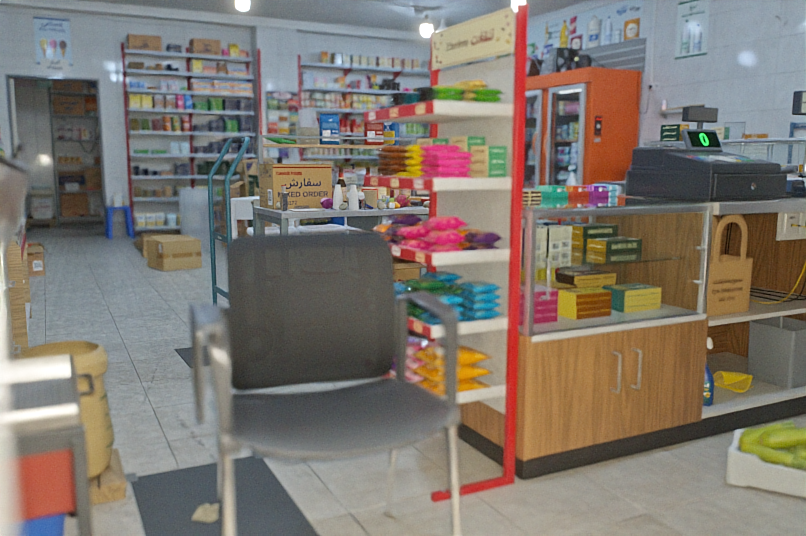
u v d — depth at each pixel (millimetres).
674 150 2761
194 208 10322
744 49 7021
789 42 6597
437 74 2574
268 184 3897
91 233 10271
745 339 3443
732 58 7148
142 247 7756
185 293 5640
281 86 10318
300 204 3918
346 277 1864
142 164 9926
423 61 11474
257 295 1779
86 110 11588
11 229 1638
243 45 10318
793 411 2944
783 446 2285
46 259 7550
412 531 2020
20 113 11431
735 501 2207
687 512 2136
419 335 4304
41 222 11781
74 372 1832
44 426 1570
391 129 4528
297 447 1441
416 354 2305
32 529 1841
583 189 2836
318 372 1904
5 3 8825
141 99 9533
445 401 1636
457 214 2519
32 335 4266
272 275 1803
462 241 2300
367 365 1913
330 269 1858
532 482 2333
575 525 2057
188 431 2760
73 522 2062
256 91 10251
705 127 7492
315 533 2001
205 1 9052
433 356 2245
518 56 2106
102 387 2225
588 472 2410
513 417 2282
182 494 2231
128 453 2551
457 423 1623
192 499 2199
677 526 2053
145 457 2517
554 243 2706
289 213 3629
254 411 1652
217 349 1467
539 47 9865
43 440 1556
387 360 1904
